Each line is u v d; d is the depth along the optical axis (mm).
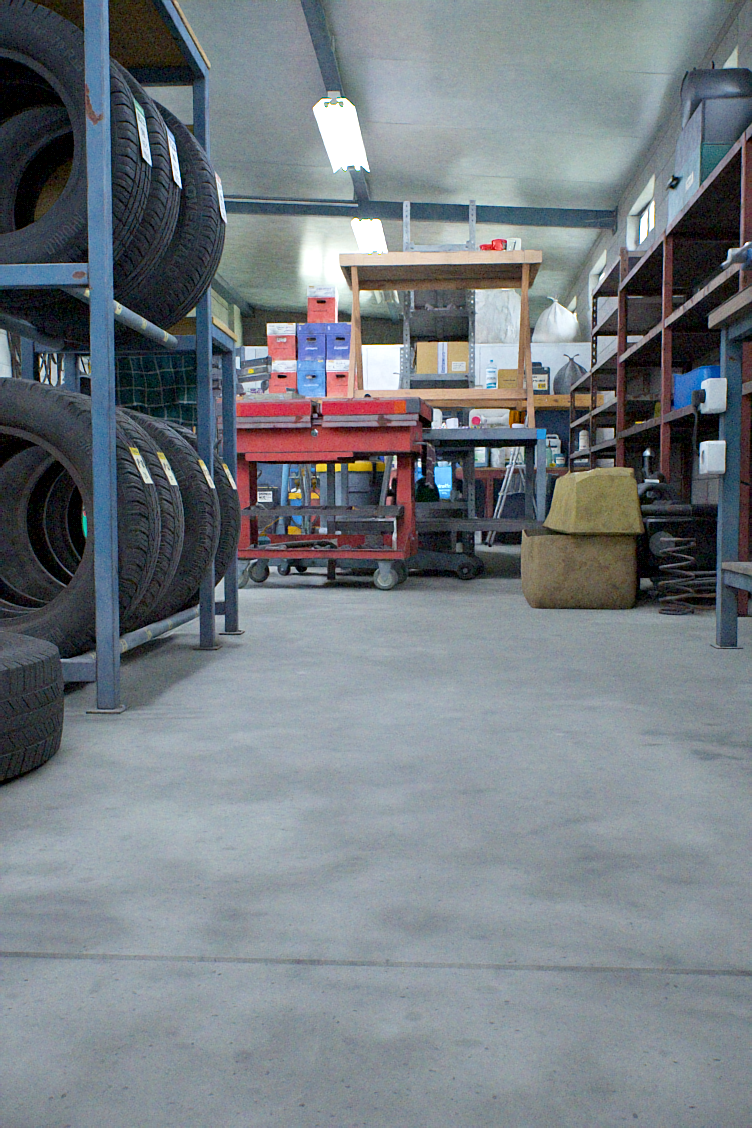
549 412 9564
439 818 1259
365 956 878
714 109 4056
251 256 11167
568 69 5808
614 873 1072
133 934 924
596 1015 776
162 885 1041
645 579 5041
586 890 1025
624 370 5745
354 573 5508
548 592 3670
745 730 1735
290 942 906
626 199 7858
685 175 4232
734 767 1495
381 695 2055
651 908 980
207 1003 796
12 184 2482
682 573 3556
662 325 4580
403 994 810
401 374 5791
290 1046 733
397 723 1796
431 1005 792
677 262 5096
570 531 3624
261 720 1823
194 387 3033
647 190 7201
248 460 4530
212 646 2698
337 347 9100
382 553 4413
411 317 5943
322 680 2228
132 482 1940
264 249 10790
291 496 9231
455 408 7566
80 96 1892
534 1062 712
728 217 4286
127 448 1979
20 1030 756
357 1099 668
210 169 2483
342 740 1670
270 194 8746
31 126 2450
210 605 2690
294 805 1314
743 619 3345
